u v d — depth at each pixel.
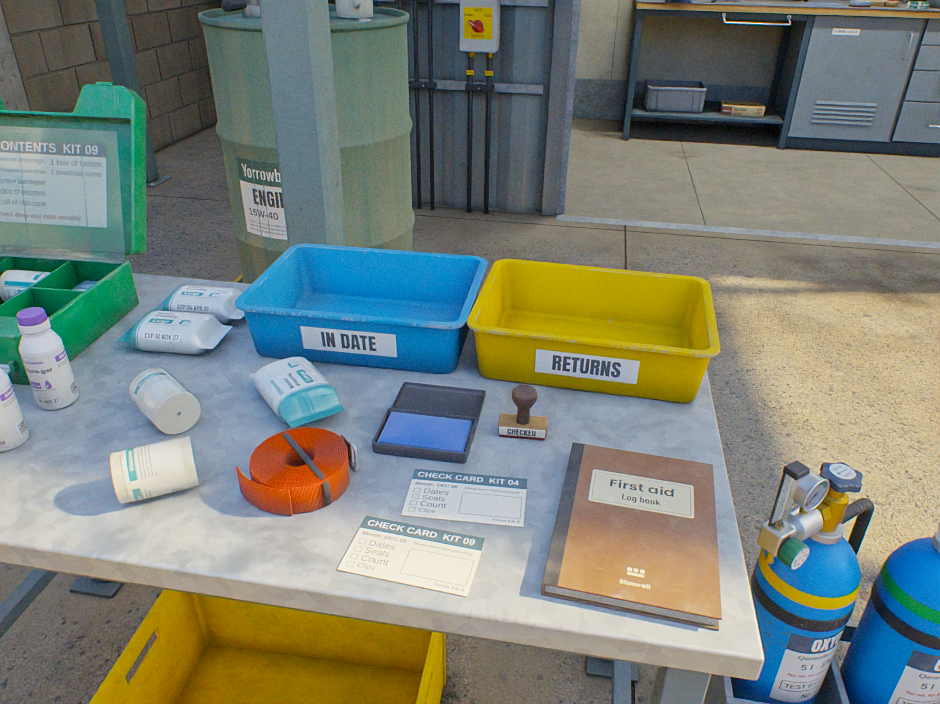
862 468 1.995
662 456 0.808
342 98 1.918
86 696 1.367
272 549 0.698
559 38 3.340
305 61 1.339
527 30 3.357
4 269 1.122
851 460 2.025
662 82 5.286
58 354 0.870
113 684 1.139
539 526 0.731
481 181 3.781
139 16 4.407
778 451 2.056
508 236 3.488
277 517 0.737
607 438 0.862
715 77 5.458
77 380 0.953
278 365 0.907
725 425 2.161
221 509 0.746
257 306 0.960
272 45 1.335
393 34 1.963
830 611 1.030
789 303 2.894
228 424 0.874
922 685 1.066
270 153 1.967
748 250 3.381
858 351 2.564
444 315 1.125
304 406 0.855
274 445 0.783
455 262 1.120
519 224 3.636
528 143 3.620
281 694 1.364
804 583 1.026
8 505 0.746
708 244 3.439
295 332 0.974
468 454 0.824
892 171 4.570
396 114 2.068
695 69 5.455
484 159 3.725
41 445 0.833
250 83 1.890
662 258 3.280
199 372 0.975
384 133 2.040
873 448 2.075
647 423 0.890
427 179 3.824
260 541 0.707
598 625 0.627
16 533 0.711
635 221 3.687
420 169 3.719
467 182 3.703
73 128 1.140
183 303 1.070
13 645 1.461
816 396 2.307
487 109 3.505
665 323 1.094
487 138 3.572
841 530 1.030
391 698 1.360
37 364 0.858
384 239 2.177
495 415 0.899
